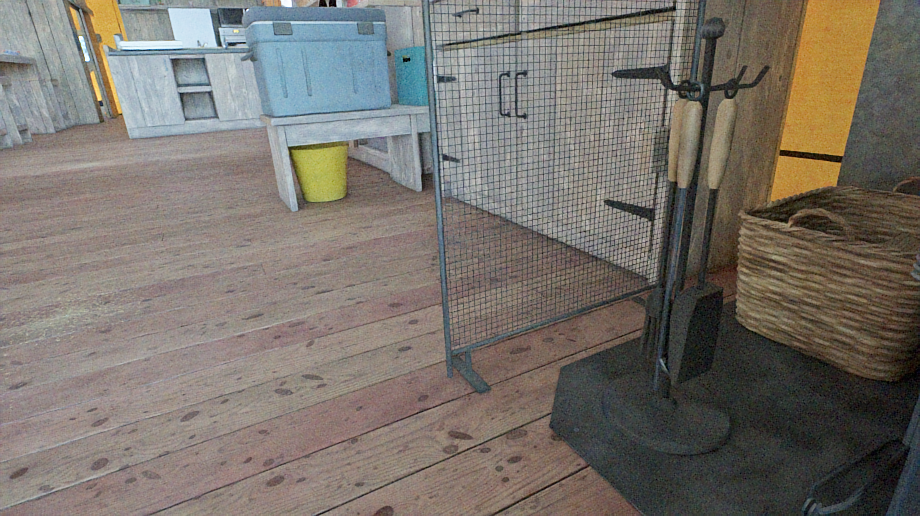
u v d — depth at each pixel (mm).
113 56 5270
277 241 1737
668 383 763
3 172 3603
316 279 1390
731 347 956
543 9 1382
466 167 1996
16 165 3930
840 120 1243
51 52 7940
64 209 2371
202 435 792
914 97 1011
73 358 1040
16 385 953
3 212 2369
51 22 7833
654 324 746
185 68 6130
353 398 865
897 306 765
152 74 5988
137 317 1214
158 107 5598
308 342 1057
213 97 5979
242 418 828
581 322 1085
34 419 851
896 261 748
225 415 837
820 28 1239
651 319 748
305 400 866
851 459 663
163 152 4278
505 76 1616
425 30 677
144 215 2184
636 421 750
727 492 636
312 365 971
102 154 4347
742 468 672
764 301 954
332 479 692
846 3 1184
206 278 1437
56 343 1106
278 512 643
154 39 8039
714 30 573
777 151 1305
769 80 1200
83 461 749
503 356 970
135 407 870
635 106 1167
